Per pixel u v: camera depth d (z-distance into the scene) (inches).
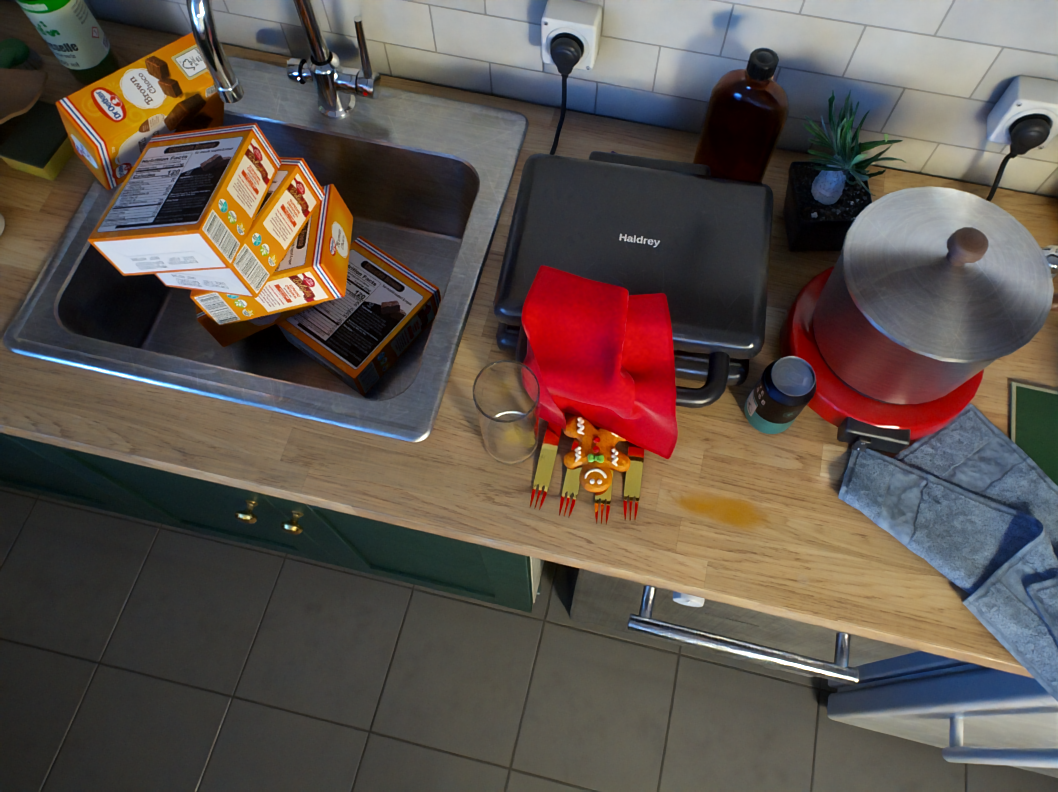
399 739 63.92
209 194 34.68
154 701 64.95
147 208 35.29
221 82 32.14
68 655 66.41
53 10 39.63
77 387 36.82
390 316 43.38
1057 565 32.92
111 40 45.41
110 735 63.94
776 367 32.98
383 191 46.07
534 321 33.33
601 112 43.45
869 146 35.12
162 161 37.22
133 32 45.67
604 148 42.59
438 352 37.54
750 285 33.70
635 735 64.07
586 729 64.22
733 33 37.04
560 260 34.16
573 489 34.90
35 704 64.85
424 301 43.77
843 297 31.21
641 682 65.68
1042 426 36.12
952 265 29.60
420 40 41.86
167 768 62.99
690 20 36.94
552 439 35.64
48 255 39.67
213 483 44.93
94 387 36.82
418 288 44.10
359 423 36.01
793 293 39.04
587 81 41.69
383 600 68.21
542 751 63.56
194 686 65.46
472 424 36.18
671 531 34.25
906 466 35.18
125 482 52.89
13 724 64.26
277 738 63.87
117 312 42.76
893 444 34.18
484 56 41.81
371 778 62.74
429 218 47.27
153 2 44.03
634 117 43.21
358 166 44.66
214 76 31.88
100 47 42.60
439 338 37.84
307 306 42.94
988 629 32.35
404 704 64.90
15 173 41.65
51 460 49.98
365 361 42.27
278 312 42.57
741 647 40.42
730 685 65.62
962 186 41.67
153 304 45.47
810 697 65.29
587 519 34.44
